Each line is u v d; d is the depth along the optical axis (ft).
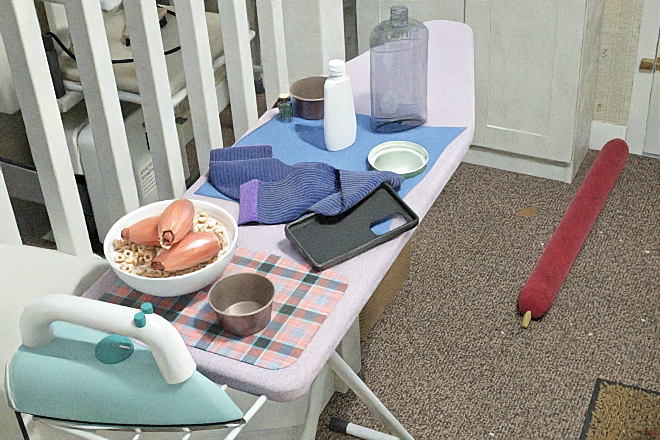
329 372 7.512
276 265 4.359
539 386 7.621
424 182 4.810
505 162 9.910
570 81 9.055
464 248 9.006
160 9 8.182
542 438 7.217
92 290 4.301
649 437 7.151
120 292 4.272
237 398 6.198
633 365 7.742
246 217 4.603
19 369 3.716
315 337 3.991
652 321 8.120
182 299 4.213
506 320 8.224
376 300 8.097
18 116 8.345
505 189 9.697
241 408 6.279
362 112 5.364
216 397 3.658
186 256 4.016
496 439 7.233
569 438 7.203
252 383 3.840
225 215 4.339
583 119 9.587
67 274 4.412
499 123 9.637
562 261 8.417
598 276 8.599
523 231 9.156
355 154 5.035
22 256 4.119
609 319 8.166
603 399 7.461
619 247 8.896
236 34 5.314
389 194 4.622
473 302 8.422
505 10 8.981
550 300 8.140
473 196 9.634
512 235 9.118
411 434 7.314
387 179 4.617
